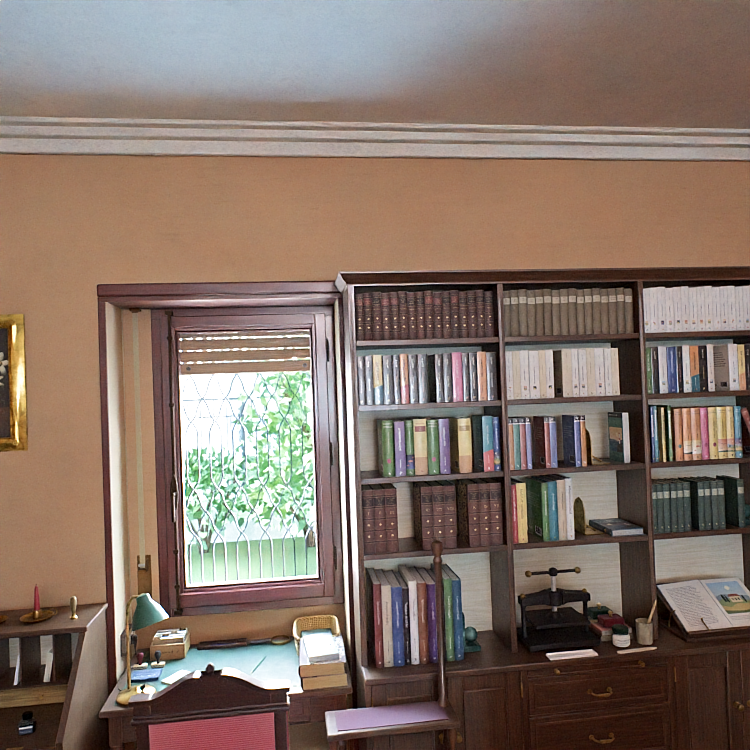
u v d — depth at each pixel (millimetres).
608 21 1912
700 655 2442
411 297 2441
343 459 2636
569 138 2719
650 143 2774
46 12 1765
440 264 2706
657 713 2415
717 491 2587
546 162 2776
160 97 2293
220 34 1905
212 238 2587
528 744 2348
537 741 2350
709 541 2814
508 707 2342
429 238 2702
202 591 2795
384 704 2284
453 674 2306
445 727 2102
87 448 2508
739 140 2821
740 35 2018
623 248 2813
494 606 2641
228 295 2582
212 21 1837
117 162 2546
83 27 1843
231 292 2571
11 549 2465
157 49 1975
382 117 2532
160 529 2778
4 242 2485
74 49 1957
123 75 2126
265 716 1841
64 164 2520
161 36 1904
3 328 2467
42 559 2478
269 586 2832
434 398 2474
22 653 2287
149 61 2044
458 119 2578
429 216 2704
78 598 2492
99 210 2533
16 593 2464
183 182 2577
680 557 2795
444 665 2219
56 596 2482
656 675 2418
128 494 2764
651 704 2415
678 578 2792
